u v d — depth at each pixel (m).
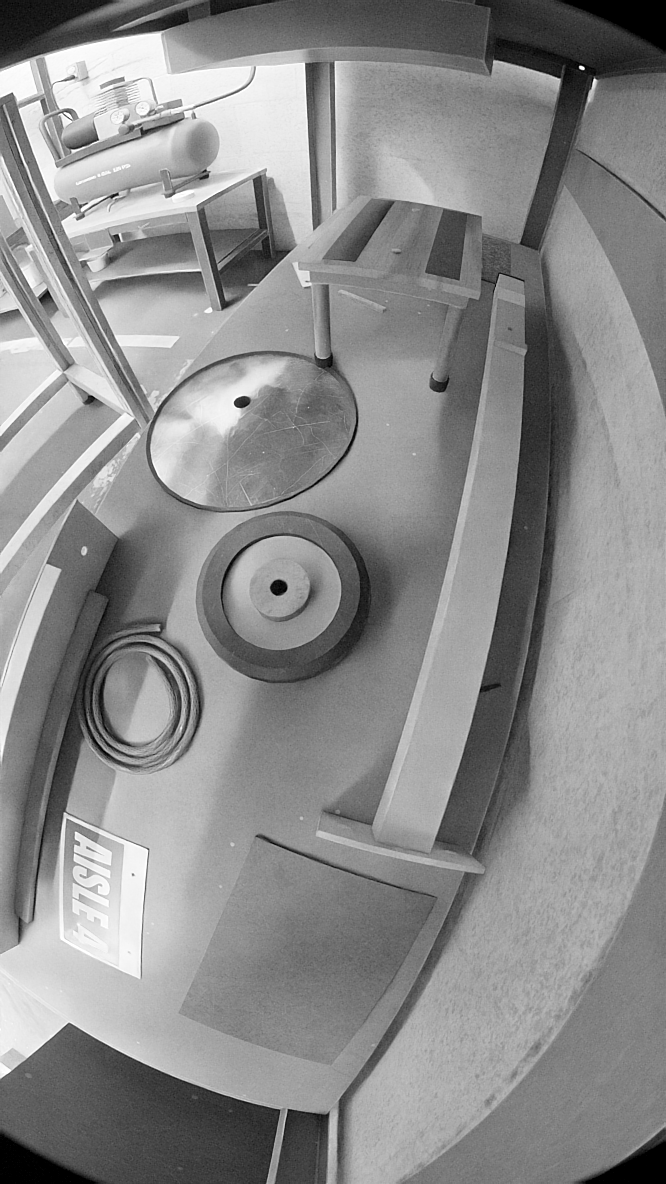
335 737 0.386
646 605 0.253
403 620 0.421
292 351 0.546
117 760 0.375
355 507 0.461
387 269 0.349
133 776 0.370
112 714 0.390
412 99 0.429
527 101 0.327
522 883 0.274
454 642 0.352
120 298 1.010
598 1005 0.096
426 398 0.514
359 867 0.345
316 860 0.346
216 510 0.457
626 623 0.276
